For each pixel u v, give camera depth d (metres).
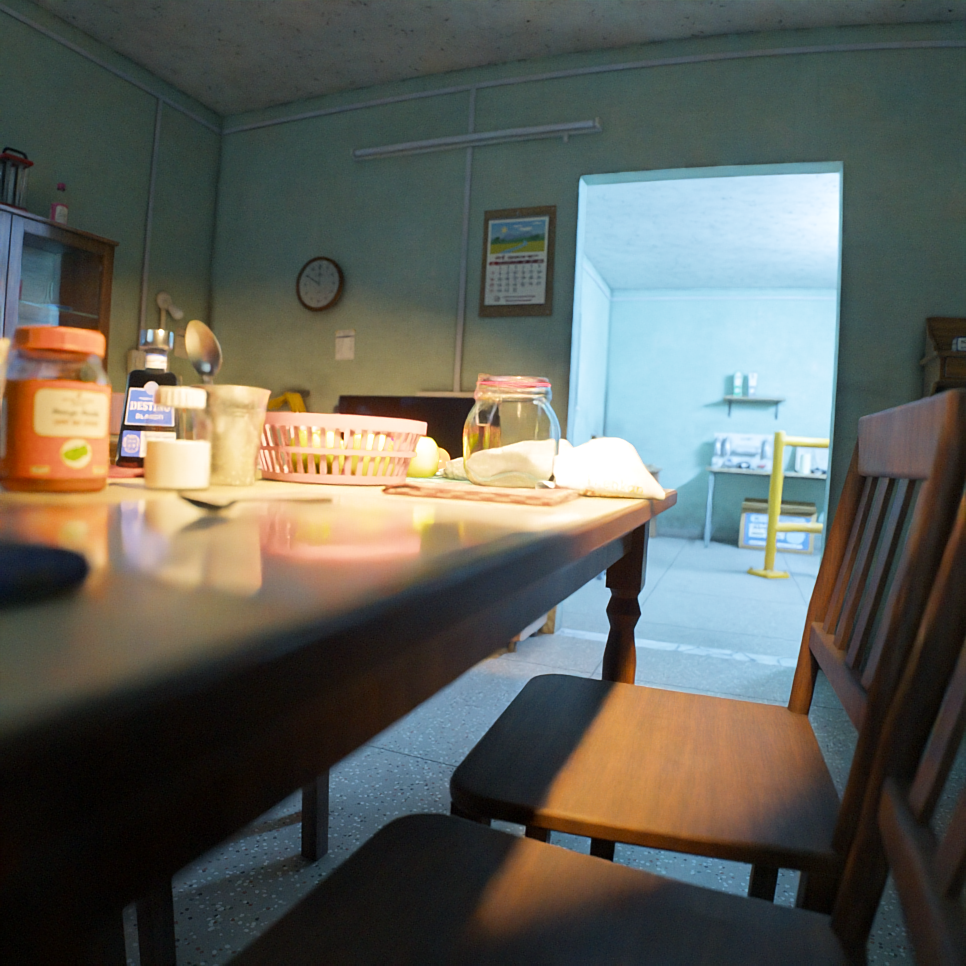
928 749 0.399
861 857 0.455
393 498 0.601
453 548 0.314
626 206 4.644
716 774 0.735
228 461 0.647
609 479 0.779
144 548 0.264
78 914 0.151
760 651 2.784
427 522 0.419
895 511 0.691
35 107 2.526
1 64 2.358
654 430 6.953
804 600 3.917
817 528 4.777
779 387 6.483
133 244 3.084
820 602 0.914
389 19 2.629
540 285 2.881
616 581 1.106
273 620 0.172
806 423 6.403
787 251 5.319
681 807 0.660
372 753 1.682
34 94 2.511
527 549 0.348
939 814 1.425
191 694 0.133
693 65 2.620
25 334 0.463
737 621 3.318
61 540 0.188
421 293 3.114
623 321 7.025
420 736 1.803
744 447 6.499
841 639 0.771
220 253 3.547
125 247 3.043
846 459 2.483
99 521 0.337
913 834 0.366
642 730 0.856
